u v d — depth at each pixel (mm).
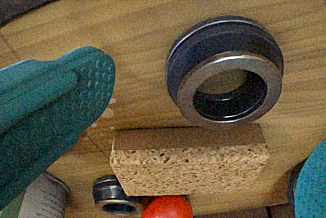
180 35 114
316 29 110
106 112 157
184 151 156
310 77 135
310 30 111
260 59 94
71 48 118
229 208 322
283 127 174
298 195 75
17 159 57
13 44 114
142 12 104
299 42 116
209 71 98
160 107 154
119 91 142
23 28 107
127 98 147
